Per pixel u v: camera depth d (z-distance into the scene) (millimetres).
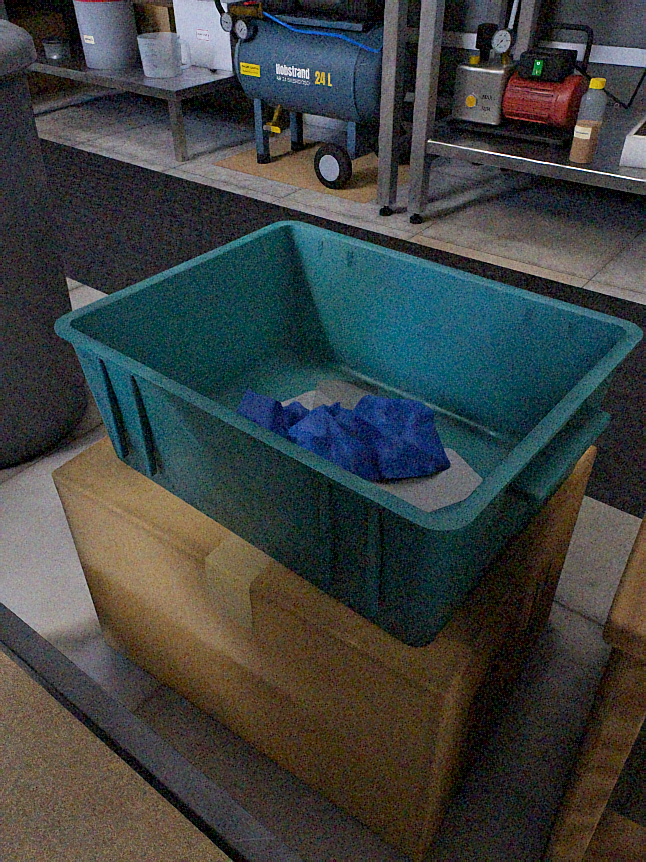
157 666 779
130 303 644
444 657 511
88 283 1604
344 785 656
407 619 492
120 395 598
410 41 2249
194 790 499
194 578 617
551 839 573
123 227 1859
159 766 512
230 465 538
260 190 2082
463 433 711
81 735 513
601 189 2044
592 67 1982
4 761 499
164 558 631
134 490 655
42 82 3032
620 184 1512
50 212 1022
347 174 2023
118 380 584
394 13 1622
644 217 1872
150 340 676
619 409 1196
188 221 1886
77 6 2327
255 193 2063
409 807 604
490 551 531
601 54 1944
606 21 1911
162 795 516
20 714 527
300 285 796
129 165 2265
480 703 628
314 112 2092
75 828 463
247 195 2051
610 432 1147
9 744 509
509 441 697
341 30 1932
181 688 771
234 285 738
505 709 771
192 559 600
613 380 1266
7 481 1075
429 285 686
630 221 1852
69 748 505
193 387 739
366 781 625
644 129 1593
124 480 667
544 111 1636
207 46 2388
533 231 1813
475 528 461
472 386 702
